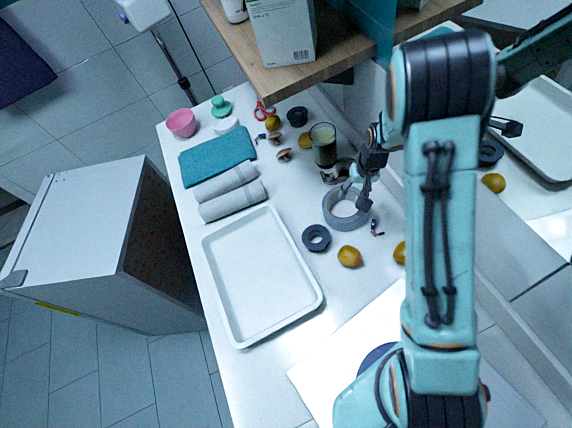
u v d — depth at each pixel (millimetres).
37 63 1409
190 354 1596
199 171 943
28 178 1901
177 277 1237
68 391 1640
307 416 581
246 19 702
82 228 1023
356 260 675
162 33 1596
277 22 511
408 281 273
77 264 950
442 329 249
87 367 1685
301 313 645
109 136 1902
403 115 216
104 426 1511
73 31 1446
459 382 260
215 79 1893
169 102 1889
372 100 670
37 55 1397
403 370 298
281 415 591
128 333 1732
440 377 261
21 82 1436
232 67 1878
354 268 704
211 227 852
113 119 1832
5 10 1304
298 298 694
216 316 719
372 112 696
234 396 625
